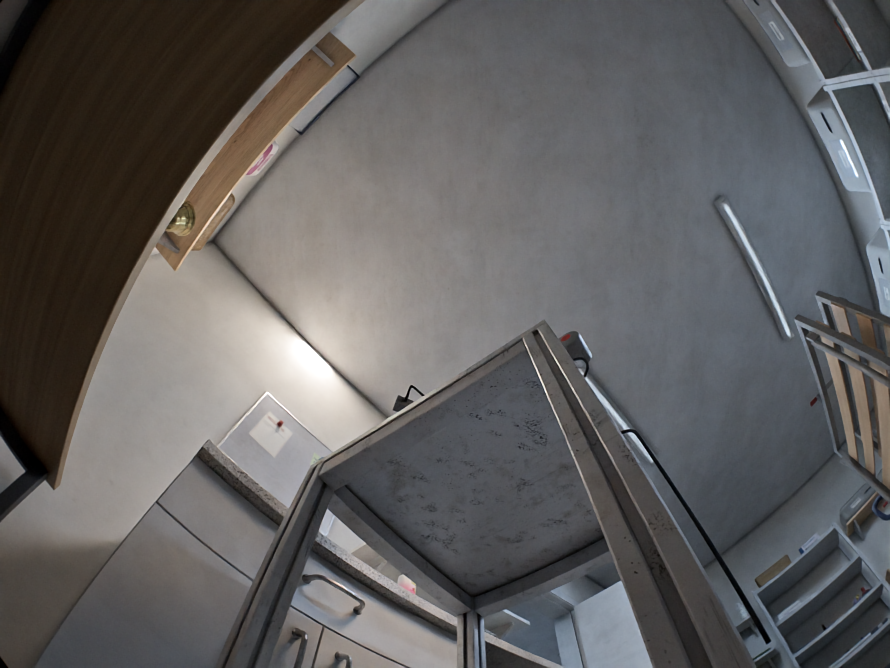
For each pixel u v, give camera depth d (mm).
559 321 2365
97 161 386
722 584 2843
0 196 379
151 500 922
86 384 509
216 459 648
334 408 2142
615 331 2386
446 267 2265
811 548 2102
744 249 2170
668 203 2146
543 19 1821
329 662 525
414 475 617
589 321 2366
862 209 1900
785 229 2171
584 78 1932
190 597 431
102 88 352
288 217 2162
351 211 2162
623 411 2557
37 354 476
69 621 239
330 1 346
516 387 570
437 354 2422
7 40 242
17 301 444
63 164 380
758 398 2560
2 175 367
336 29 1349
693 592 141
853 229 2126
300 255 2232
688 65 1872
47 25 287
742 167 2058
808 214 2130
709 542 354
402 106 1987
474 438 596
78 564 578
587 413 318
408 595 776
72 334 465
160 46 344
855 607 1419
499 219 2185
